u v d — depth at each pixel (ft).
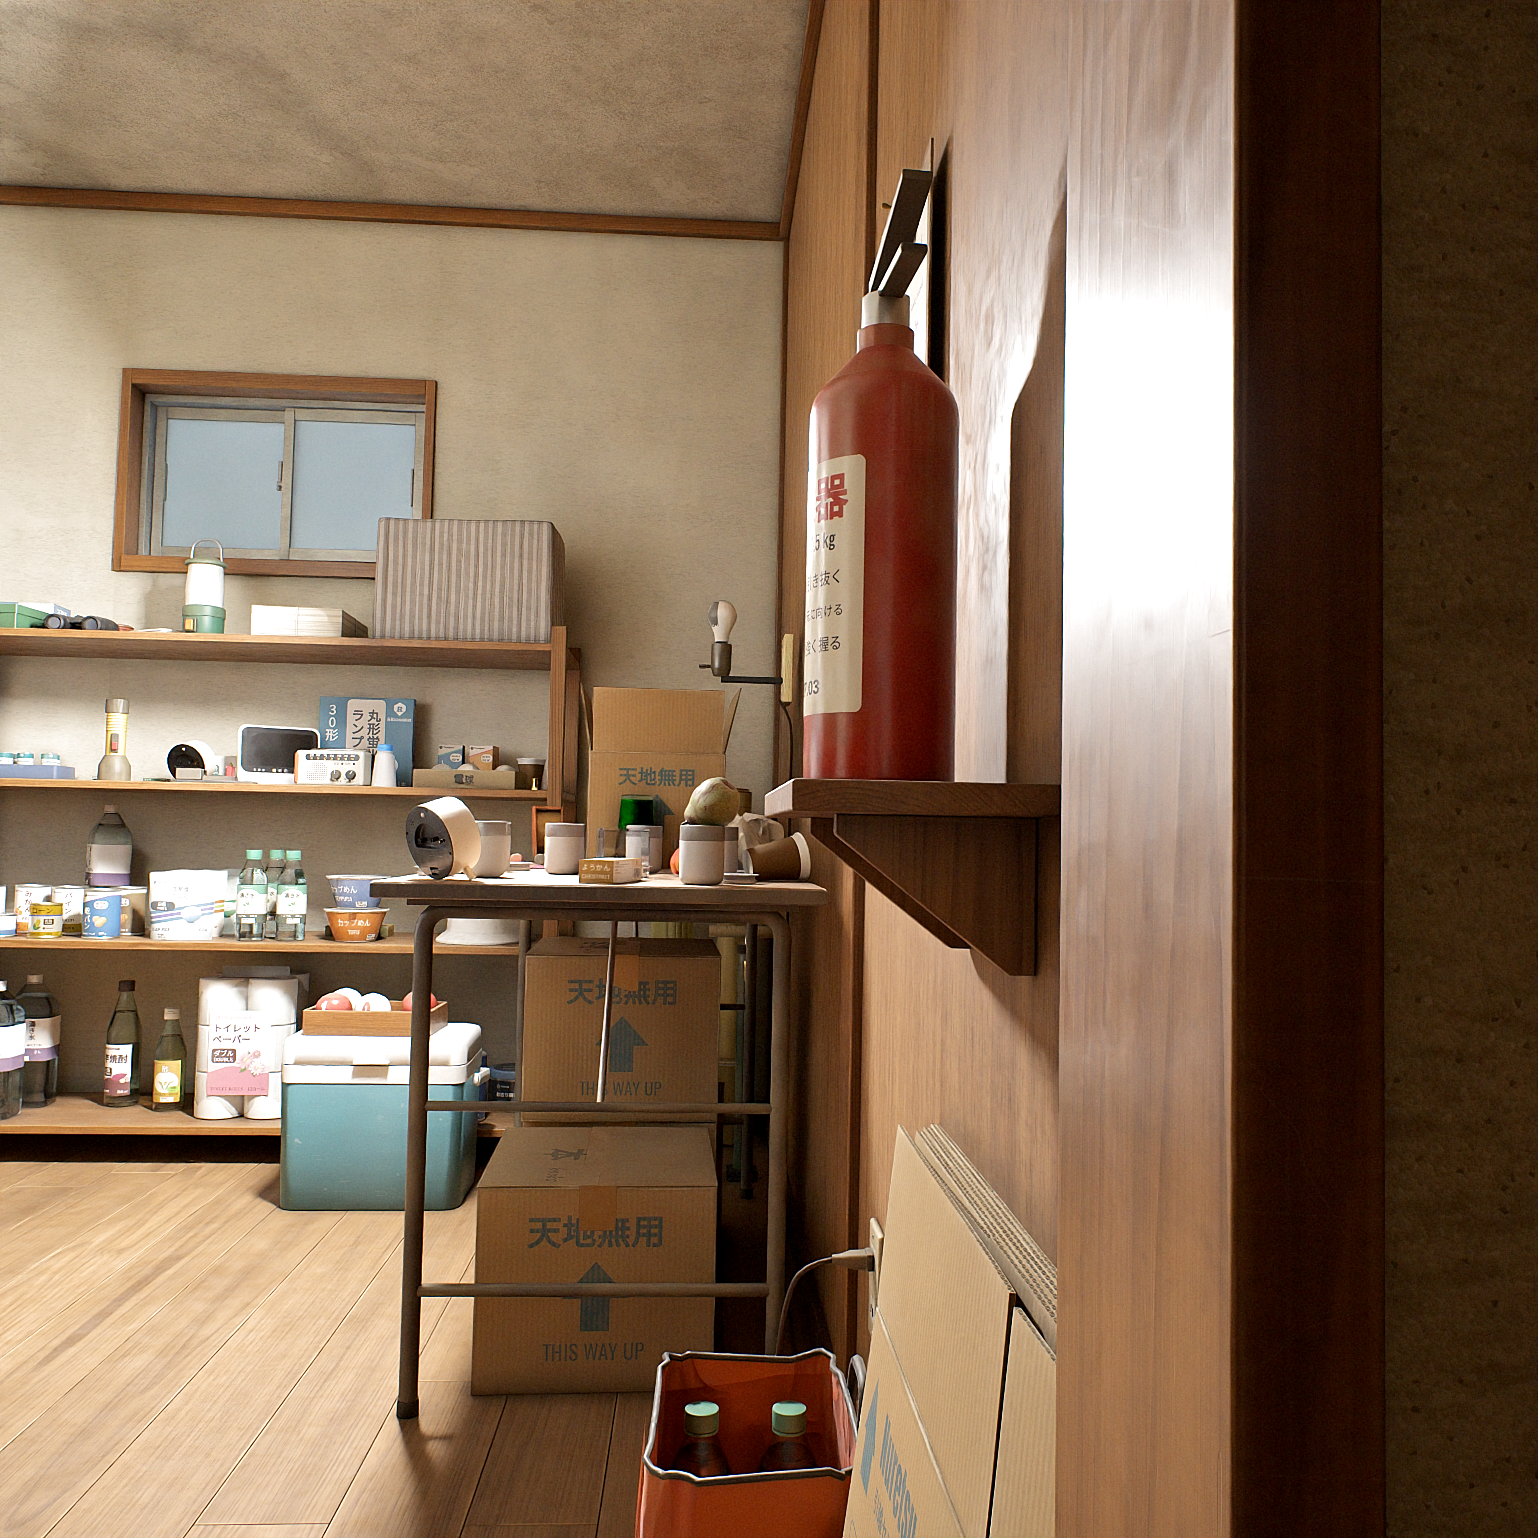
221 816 11.810
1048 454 2.715
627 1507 5.253
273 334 12.056
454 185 11.721
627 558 12.152
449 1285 6.069
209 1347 6.768
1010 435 3.063
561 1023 7.756
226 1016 10.583
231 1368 6.513
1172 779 0.827
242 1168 10.293
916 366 3.100
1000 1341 2.307
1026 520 2.890
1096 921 0.978
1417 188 0.802
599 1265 6.340
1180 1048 0.802
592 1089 7.756
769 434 12.292
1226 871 0.738
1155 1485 0.827
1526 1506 0.765
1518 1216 0.773
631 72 9.919
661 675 12.116
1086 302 1.042
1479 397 0.797
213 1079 10.548
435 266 12.179
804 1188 8.206
